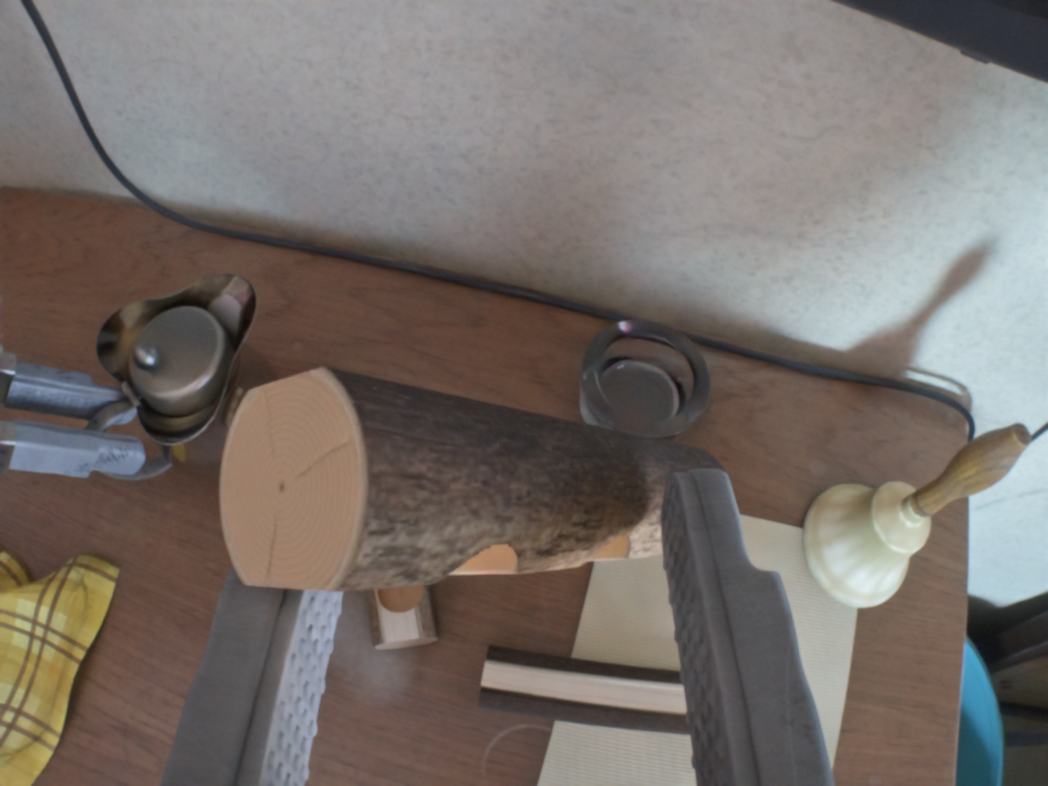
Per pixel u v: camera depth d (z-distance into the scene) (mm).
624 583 370
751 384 440
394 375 429
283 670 88
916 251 352
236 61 356
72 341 428
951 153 286
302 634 97
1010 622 916
